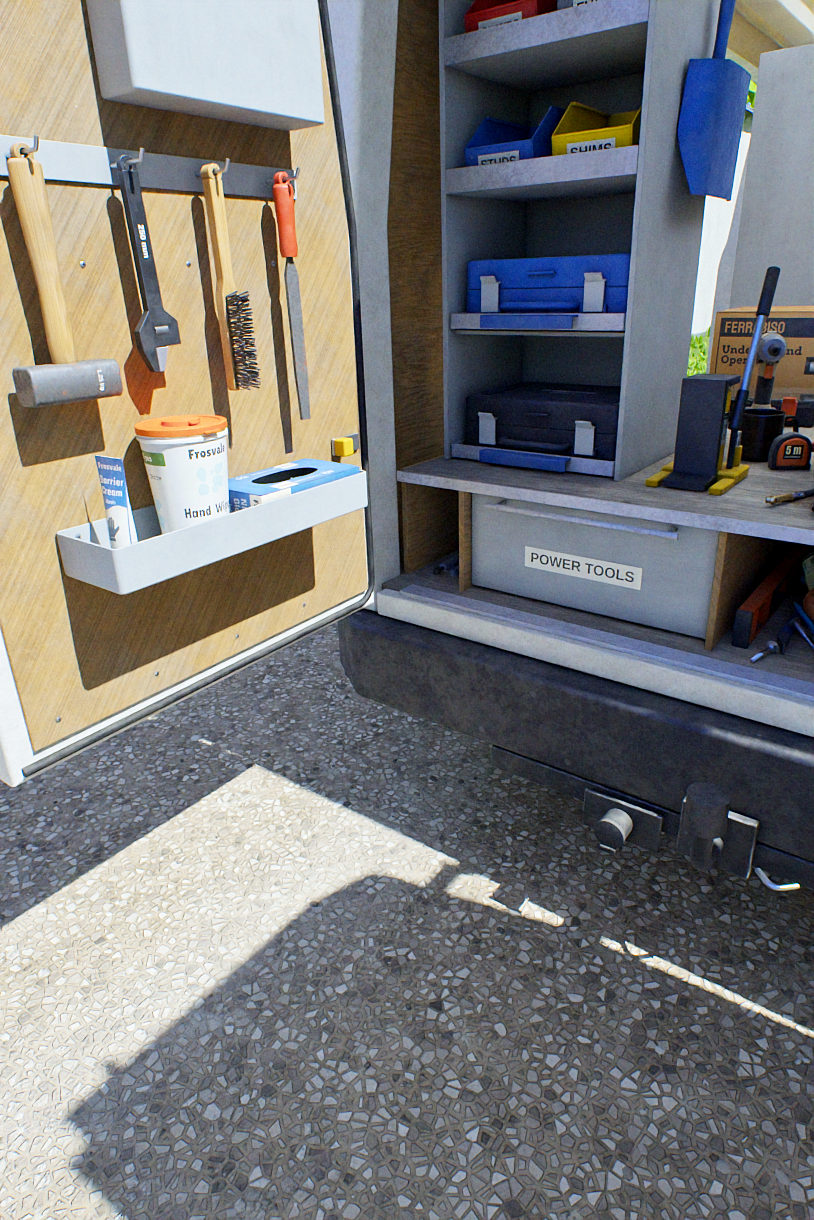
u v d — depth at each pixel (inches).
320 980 55.12
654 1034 50.45
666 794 51.91
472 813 71.80
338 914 60.82
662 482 56.28
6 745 39.84
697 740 49.15
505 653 58.93
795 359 85.42
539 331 59.52
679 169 54.88
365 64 50.49
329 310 51.01
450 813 71.89
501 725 58.80
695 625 53.71
